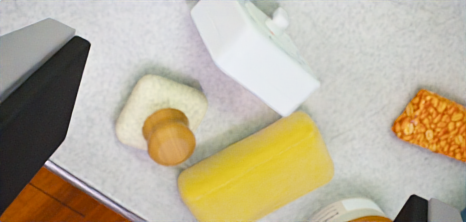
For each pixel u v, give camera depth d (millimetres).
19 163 62
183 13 441
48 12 413
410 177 598
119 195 514
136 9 430
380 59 510
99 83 453
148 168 507
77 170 490
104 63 446
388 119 549
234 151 502
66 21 420
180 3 436
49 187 1442
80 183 583
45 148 69
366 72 513
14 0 402
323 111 524
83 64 69
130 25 435
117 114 472
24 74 60
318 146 501
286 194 517
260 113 507
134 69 455
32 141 64
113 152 489
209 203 500
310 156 501
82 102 458
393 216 623
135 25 436
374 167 577
